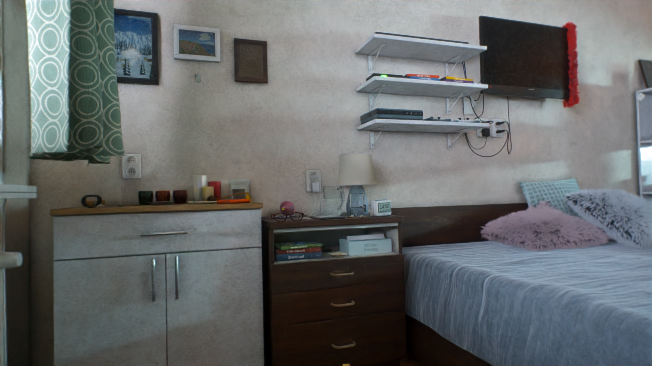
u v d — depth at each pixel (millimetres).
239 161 1983
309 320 1644
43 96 1065
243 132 1993
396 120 1987
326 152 2129
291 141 2070
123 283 1488
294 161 2072
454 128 2205
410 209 2238
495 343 1334
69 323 1430
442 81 2078
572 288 1195
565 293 1159
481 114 2343
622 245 2084
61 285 1425
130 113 1832
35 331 1694
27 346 1651
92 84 1181
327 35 2148
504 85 2367
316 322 1655
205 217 1587
